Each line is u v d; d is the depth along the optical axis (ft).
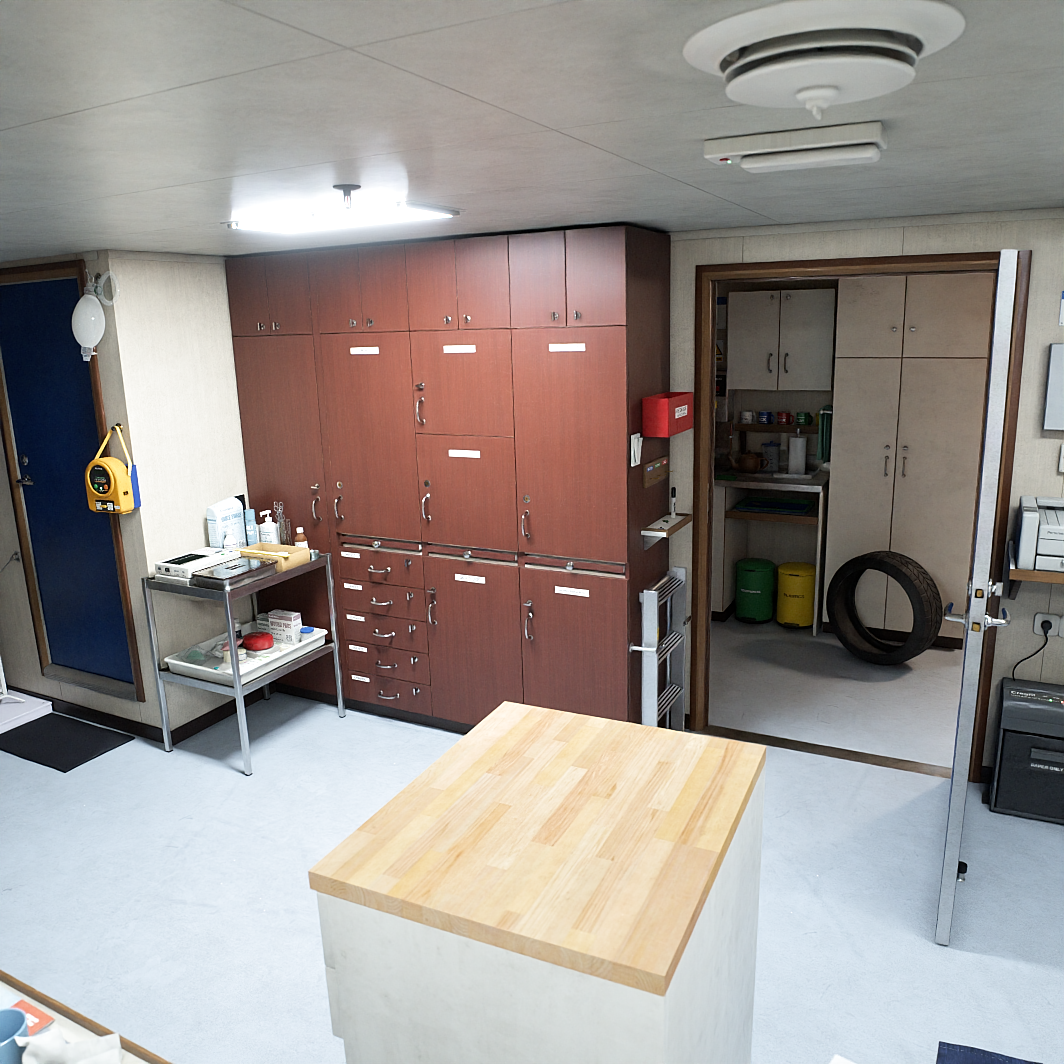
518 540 11.886
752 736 12.902
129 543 12.547
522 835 5.267
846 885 9.436
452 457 12.080
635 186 7.626
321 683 14.225
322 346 12.696
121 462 11.930
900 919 8.856
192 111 4.515
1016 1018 7.502
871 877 9.554
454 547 12.547
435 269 11.550
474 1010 4.661
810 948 8.499
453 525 12.324
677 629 12.601
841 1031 7.466
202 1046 7.489
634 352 10.824
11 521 13.815
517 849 5.126
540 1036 4.503
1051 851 9.863
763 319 16.764
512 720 6.811
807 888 9.413
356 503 13.048
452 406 11.898
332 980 5.099
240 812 11.244
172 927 9.049
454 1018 4.740
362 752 12.783
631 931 4.397
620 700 11.703
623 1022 4.250
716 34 3.456
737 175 7.149
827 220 10.678
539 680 12.234
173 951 8.687
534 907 4.605
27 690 14.672
